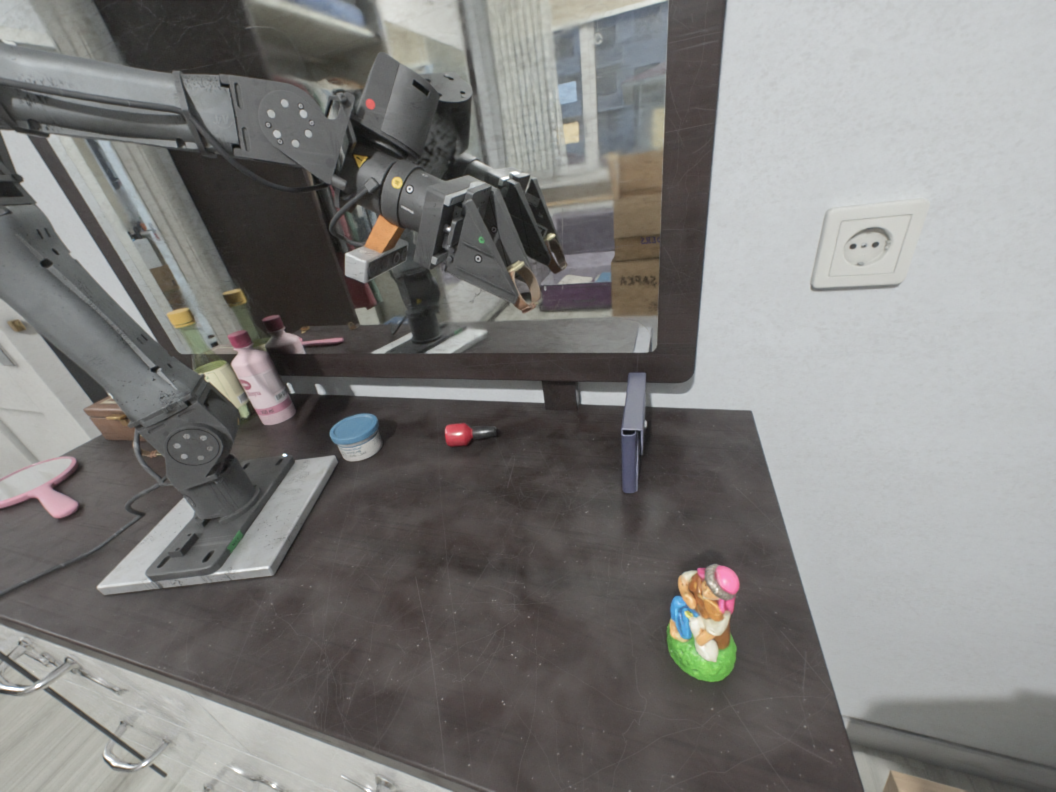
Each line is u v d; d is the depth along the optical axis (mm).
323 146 368
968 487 545
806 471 600
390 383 753
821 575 688
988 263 424
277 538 459
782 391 551
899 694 775
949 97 375
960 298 445
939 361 481
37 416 917
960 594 629
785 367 534
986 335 456
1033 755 753
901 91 381
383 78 374
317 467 565
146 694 486
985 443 511
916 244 425
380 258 453
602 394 634
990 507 550
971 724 760
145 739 692
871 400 524
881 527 611
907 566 631
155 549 473
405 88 381
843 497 604
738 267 491
